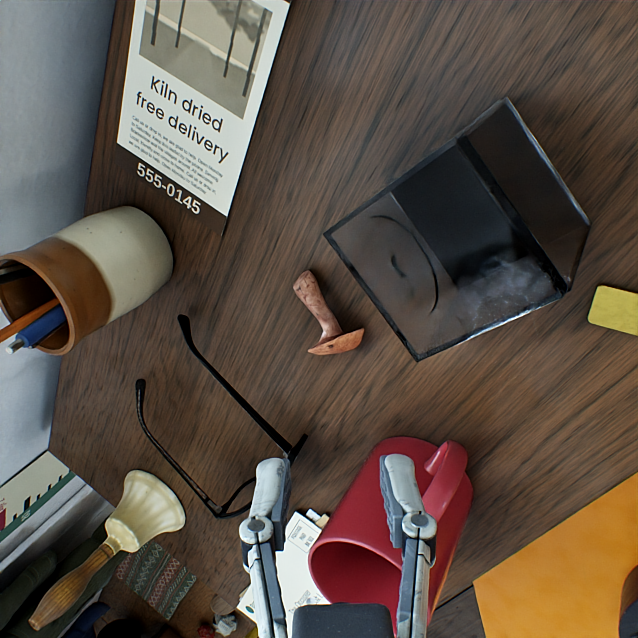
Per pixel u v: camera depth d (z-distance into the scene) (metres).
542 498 0.378
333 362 0.410
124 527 0.579
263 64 0.327
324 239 0.365
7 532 0.824
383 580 0.398
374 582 0.397
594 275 0.295
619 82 0.252
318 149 0.337
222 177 0.378
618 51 0.247
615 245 0.284
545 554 0.647
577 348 0.318
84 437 0.644
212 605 1.382
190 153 0.382
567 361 0.325
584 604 0.654
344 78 0.310
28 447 0.712
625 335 0.302
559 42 0.256
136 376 0.538
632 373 0.310
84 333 0.379
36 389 0.635
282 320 0.415
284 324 0.416
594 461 0.346
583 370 0.323
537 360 0.333
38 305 0.408
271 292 0.408
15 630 0.854
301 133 0.338
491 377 0.353
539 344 0.328
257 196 0.374
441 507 0.323
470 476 0.399
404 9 0.280
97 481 0.680
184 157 0.386
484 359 0.350
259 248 0.394
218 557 0.625
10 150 0.391
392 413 0.406
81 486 0.995
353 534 0.340
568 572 0.643
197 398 0.508
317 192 0.351
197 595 1.486
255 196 0.375
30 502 0.831
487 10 0.263
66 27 0.367
